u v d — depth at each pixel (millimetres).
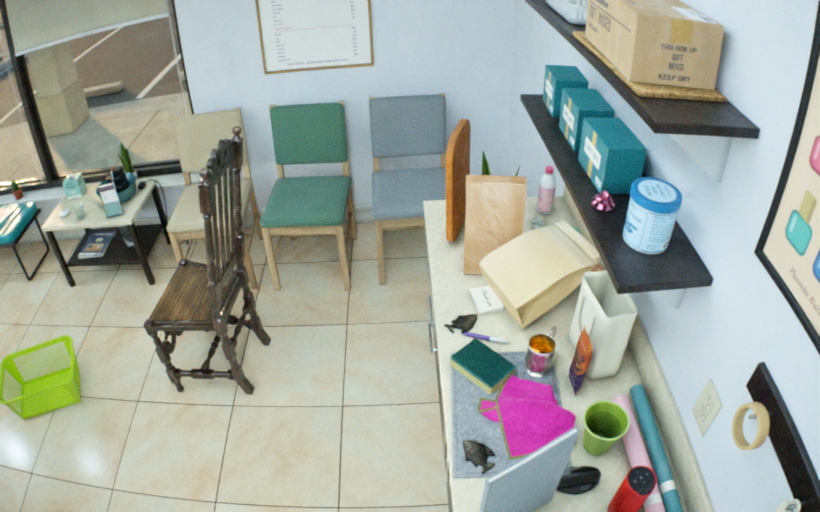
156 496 2040
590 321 1391
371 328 2871
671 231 1109
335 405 2478
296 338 2822
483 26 2868
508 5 2792
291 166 3367
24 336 2788
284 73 2992
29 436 2207
